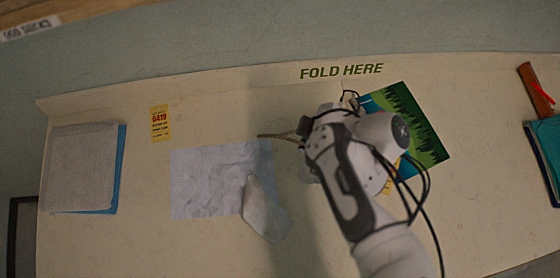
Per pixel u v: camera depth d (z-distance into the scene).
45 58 0.879
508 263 0.916
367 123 0.722
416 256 0.484
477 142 1.081
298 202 1.004
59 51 0.870
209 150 1.066
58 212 0.947
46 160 0.948
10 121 1.118
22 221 1.840
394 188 1.020
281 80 1.134
